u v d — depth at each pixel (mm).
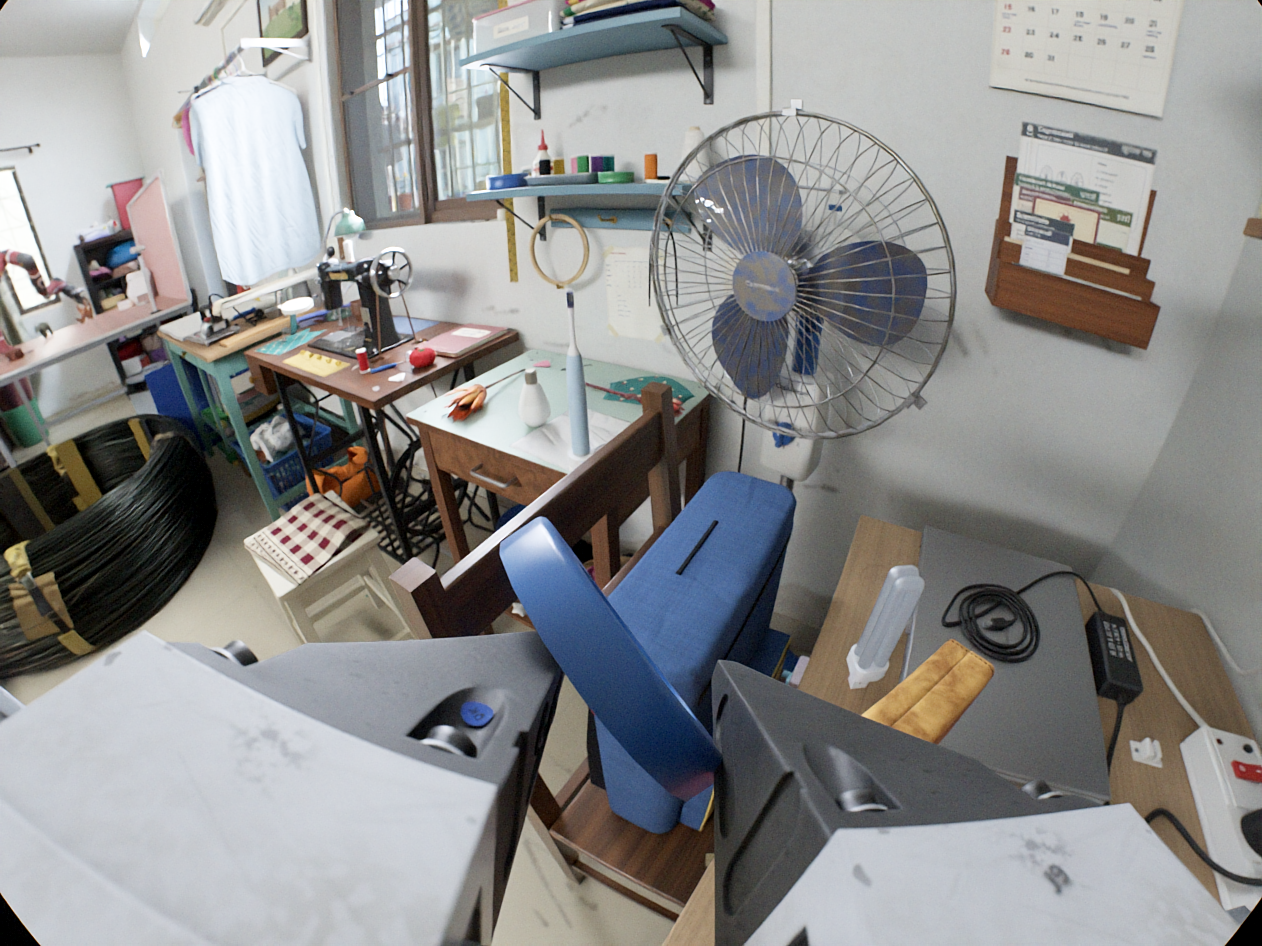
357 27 1153
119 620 1144
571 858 682
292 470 1822
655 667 120
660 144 896
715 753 75
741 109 784
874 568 557
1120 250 529
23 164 2068
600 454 545
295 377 1167
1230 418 435
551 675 71
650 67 818
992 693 365
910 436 910
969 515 902
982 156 610
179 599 1371
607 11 635
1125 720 321
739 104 780
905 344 838
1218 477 444
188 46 1680
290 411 1452
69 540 996
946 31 537
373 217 1513
